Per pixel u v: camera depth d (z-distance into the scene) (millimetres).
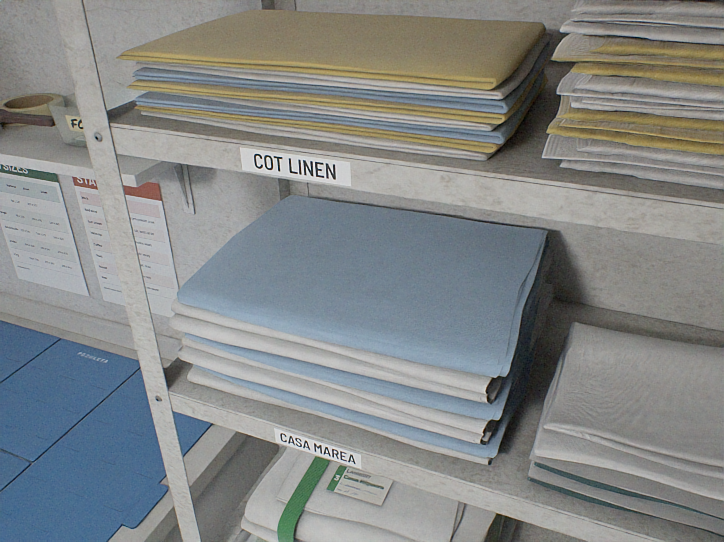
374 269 809
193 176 1171
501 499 689
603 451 643
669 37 455
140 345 811
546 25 823
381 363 694
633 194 488
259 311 738
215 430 1230
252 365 799
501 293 754
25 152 1012
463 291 762
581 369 782
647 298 938
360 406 738
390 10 893
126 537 1033
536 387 822
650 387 751
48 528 1045
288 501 964
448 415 694
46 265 1460
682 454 646
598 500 665
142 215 1265
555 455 645
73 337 1496
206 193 1178
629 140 497
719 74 455
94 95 652
